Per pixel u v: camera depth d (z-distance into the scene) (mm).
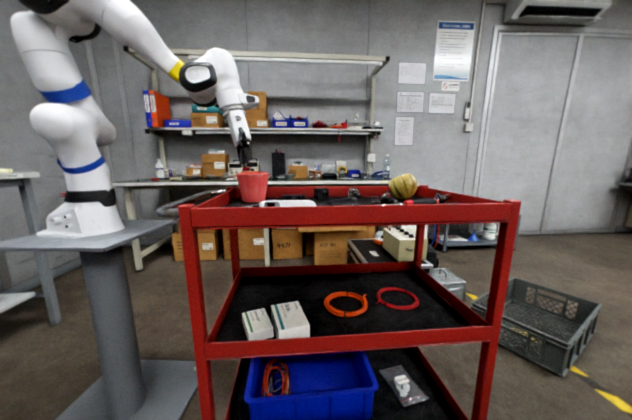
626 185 3182
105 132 822
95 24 789
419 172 3060
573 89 3023
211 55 771
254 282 969
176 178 2203
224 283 2019
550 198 3263
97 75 2576
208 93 812
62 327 1482
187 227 528
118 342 887
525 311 1615
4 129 1786
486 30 2808
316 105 2811
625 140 3207
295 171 2507
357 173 2650
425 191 950
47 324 1512
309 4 2611
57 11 676
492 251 2722
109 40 2526
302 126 2543
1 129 1768
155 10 2509
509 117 3022
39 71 699
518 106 3005
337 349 614
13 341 1374
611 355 1265
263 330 646
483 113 2975
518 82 2950
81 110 754
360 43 2724
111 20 700
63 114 679
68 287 1953
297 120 2504
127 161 2756
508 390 1065
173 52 2164
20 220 1870
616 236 3272
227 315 757
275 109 2783
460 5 2736
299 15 2622
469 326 701
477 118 2991
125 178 2789
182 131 2451
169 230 2857
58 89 730
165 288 1933
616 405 1003
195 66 749
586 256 2578
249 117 2494
